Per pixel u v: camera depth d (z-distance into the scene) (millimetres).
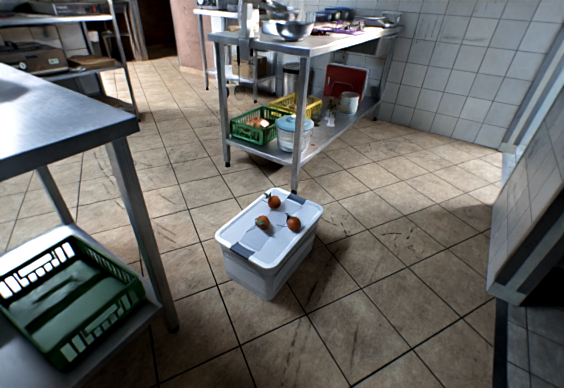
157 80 4074
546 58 2175
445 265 1478
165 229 1616
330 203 1871
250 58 1595
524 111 2390
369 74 2975
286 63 3213
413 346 1133
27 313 966
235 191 1940
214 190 1940
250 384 1003
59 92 769
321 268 1431
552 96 2485
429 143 2686
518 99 2398
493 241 1569
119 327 951
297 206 1421
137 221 792
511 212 1467
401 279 1396
